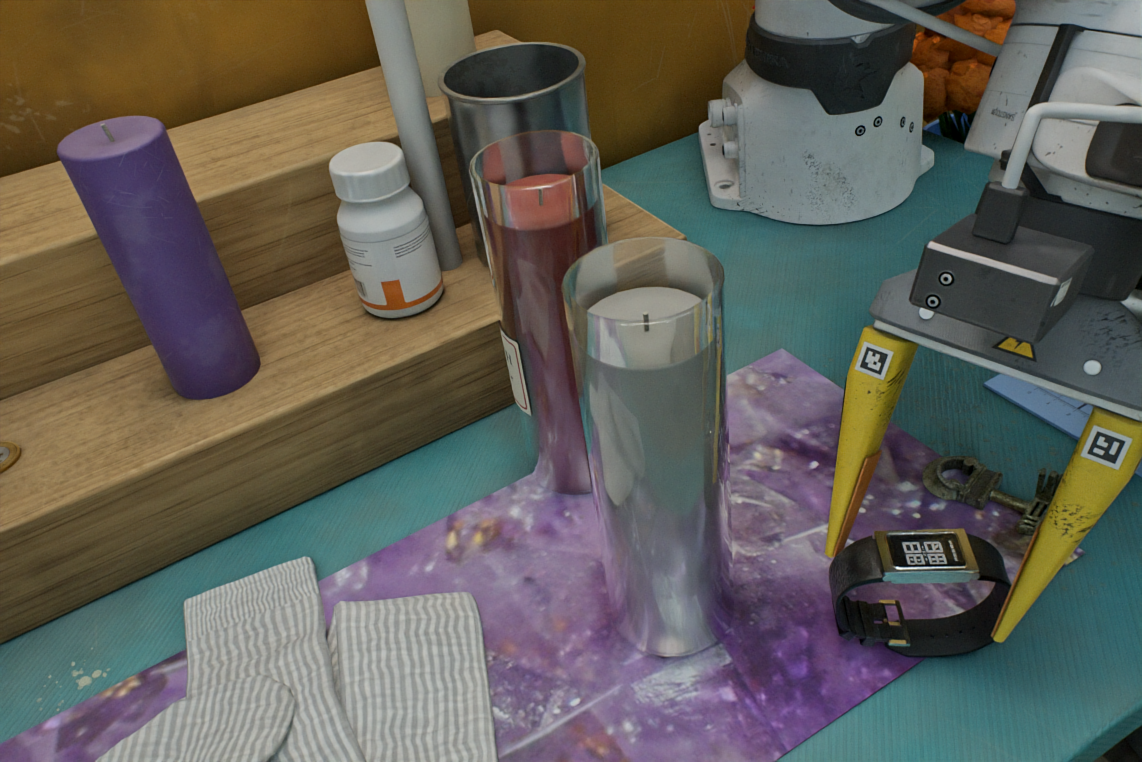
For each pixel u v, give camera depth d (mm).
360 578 536
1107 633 462
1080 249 327
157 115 680
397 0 544
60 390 588
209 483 548
